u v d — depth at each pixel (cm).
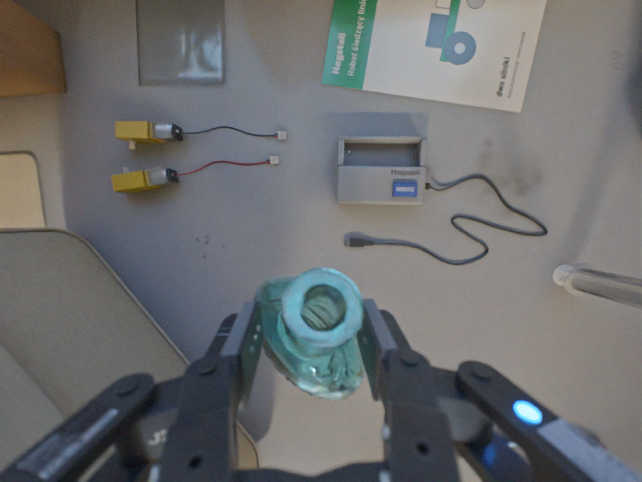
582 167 28.4
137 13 29.7
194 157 30.9
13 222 32.7
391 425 5.5
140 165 31.4
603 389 30.5
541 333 30.3
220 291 32.2
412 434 5.4
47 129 31.7
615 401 30.5
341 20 28.3
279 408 33.2
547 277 29.7
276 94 29.6
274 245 31.3
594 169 28.3
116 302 30.0
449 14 27.6
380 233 30.4
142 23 29.8
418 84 28.4
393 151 28.9
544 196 28.9
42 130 31.7
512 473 6.9
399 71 28.4
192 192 31.3
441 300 30.7
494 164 28.9
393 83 28.6
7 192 32.4
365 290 31.1
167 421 7.1
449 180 29.4
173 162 31.1
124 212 32.0
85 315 26.2
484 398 6.8
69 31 30.4
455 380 7.9
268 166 30.5
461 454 7.7
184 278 32.4
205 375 7.5
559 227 29.1
